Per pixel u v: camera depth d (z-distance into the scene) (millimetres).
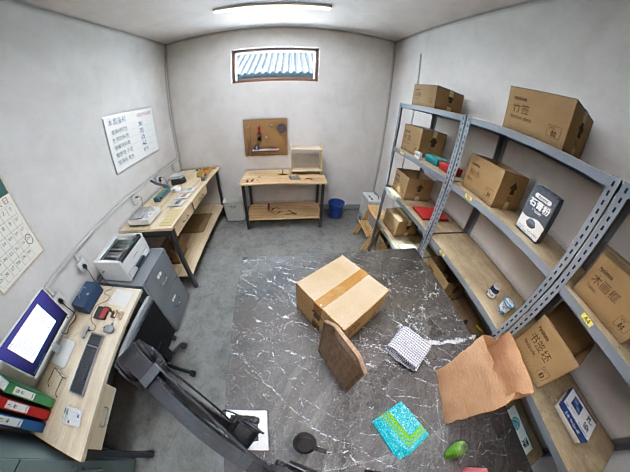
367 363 771
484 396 384
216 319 1834
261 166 3026
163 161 2315
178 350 1505
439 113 1125
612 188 205
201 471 723
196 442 901
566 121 337
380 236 2460
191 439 910
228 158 2876
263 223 3217
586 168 291
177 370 1351
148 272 1350
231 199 3197
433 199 1918
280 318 948
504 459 291
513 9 428
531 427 483
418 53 1614
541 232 579
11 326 335
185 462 746
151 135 1929
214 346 1603
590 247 301
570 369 306
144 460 645
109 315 949
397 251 1381
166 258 1627
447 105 1210
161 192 2058
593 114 300
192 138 2590
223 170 2981
